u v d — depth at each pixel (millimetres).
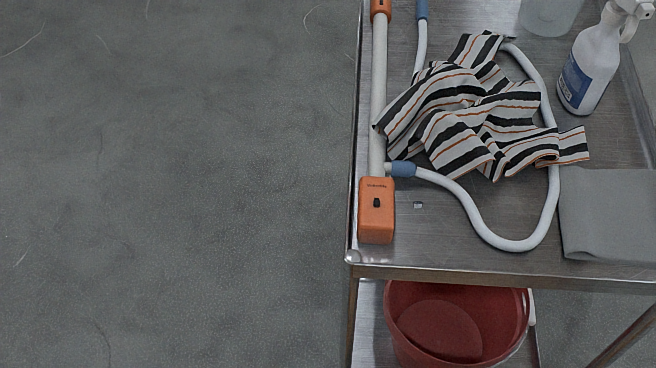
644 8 741
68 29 2197
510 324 1228
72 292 1585
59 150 1865
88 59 2105
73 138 1894
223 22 2225
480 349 1366
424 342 1375
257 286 1596
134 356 1485
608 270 771
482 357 1343
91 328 1527
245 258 1646
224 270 1624
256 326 1531
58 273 1617
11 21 2221
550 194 824
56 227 1702
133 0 2297
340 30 2201
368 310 1423
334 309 1559
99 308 1559
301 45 2153
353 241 794
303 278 1611
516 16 1065
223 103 1985
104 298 1575
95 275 1614
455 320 1406
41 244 1669
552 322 1541
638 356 1490
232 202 1754
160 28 2203
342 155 1858
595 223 804
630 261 773
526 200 834
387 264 741
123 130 1914
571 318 1547
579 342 1510
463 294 1386
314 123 1935
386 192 782
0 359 1480
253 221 1716
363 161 873
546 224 794
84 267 1628
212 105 1980
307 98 2000
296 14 2253
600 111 932
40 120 1938
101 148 1871
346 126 1928
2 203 1749
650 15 747
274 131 1915
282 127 1925
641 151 886
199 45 2150
